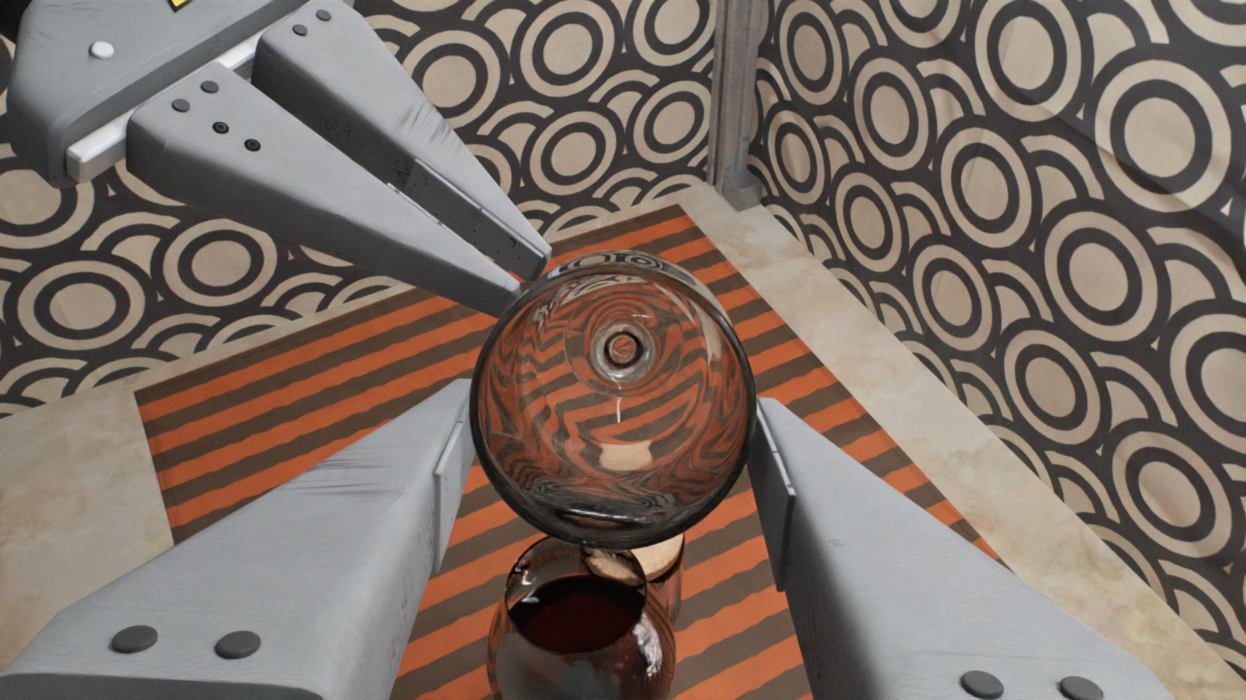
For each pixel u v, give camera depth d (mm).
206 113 276
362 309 906
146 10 283
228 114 279
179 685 104
